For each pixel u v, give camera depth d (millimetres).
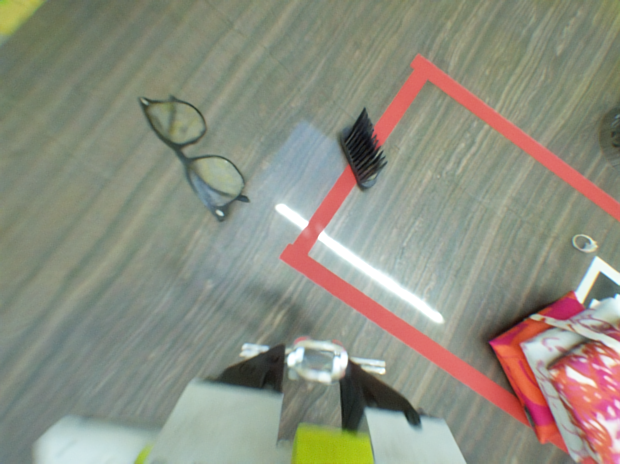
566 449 276
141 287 248
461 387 271
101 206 251
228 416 100
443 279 279
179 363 246
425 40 303
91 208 250
